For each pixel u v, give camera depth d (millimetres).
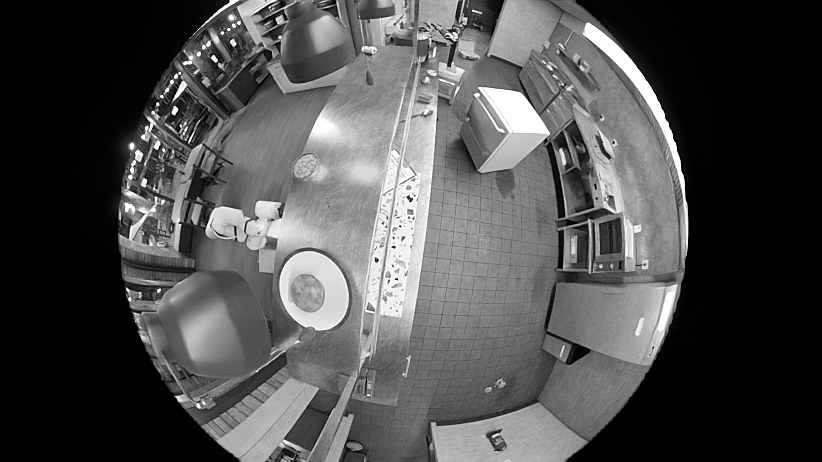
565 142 1732
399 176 634
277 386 639
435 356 1575
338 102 590
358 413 1384
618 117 604
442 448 797
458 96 2168
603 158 987
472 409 1381
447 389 1478
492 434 829
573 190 1654
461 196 1875
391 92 596
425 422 1353
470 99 2163
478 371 1518
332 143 550
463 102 2143
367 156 538
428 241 1793
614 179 1014
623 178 841
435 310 1672
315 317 444
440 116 2076
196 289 92
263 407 340
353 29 1347
